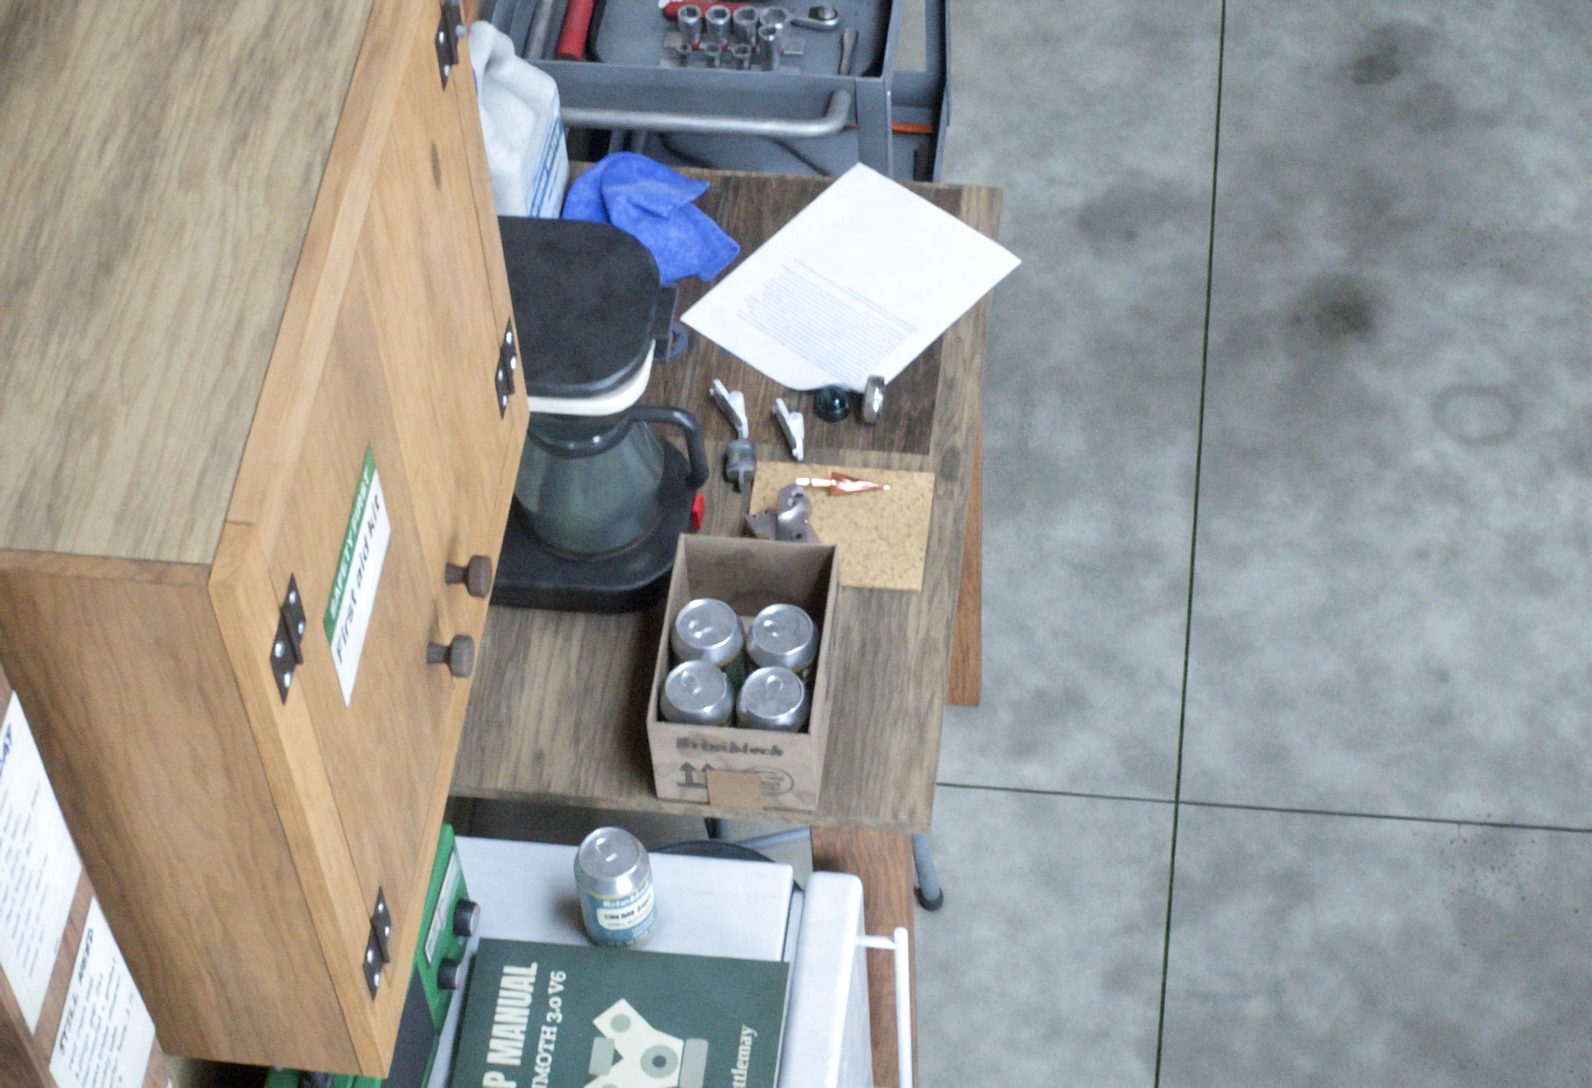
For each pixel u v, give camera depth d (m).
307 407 2.023
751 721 2.899
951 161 4.687
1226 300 4.508
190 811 2.102
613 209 3.392
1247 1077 3.791
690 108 3.645
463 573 2.452
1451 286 4.506
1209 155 4.673
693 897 2.999
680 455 3.179
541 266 2.941
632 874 2.880
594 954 2.930
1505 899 3.917
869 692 3.054
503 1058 2.870
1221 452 4.348
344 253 2.086
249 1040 2.351
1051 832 4.006
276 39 2.168
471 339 2.488
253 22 2.180
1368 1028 3.821
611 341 2.884
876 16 3.733
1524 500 4.278
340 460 2.115
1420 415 4.371
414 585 2.354
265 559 1.952
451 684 2.504
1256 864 3.965
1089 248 4.576
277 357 1.999
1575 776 4.017
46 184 2.098
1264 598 4.202
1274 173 4.647
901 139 4.553
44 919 2.019
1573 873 3.934
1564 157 4.645
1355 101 4.727
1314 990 3.856
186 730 2.024
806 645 2.936
